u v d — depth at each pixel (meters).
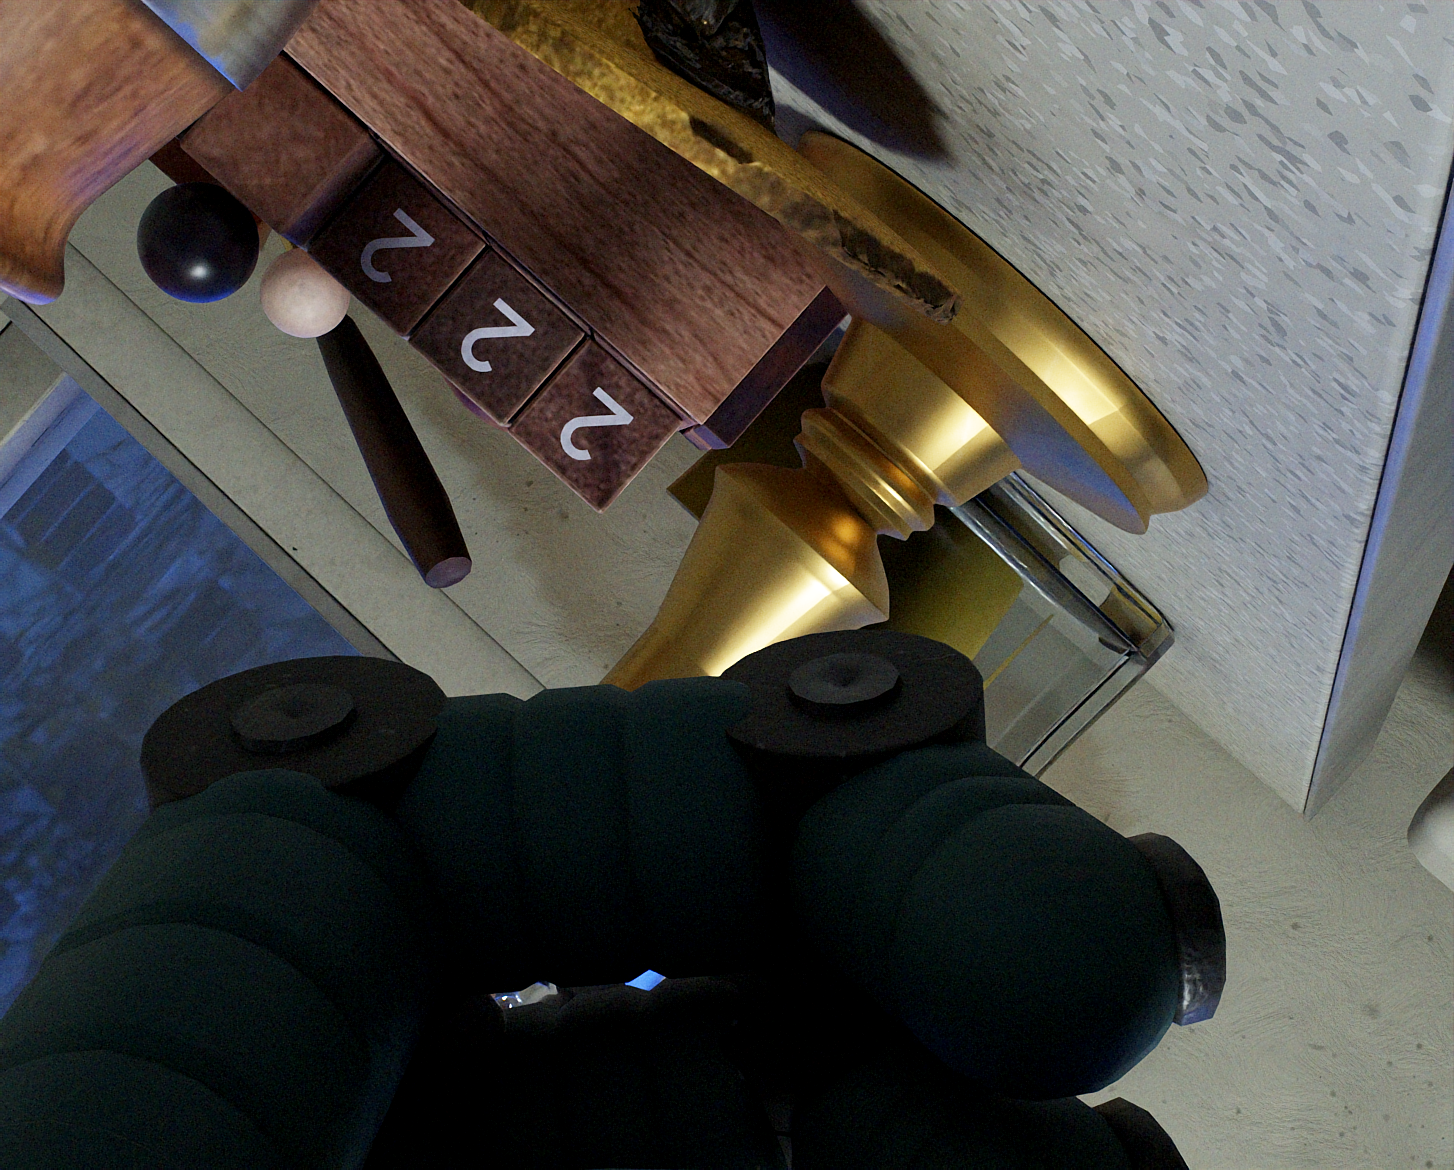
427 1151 0.108
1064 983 0.095
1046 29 0.244
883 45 0.307
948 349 0.379
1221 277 0.276
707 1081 0.110
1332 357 0.269
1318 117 0.204
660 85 0.274
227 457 0.922
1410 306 0.232
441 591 0.899
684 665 0.401
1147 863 0.099
